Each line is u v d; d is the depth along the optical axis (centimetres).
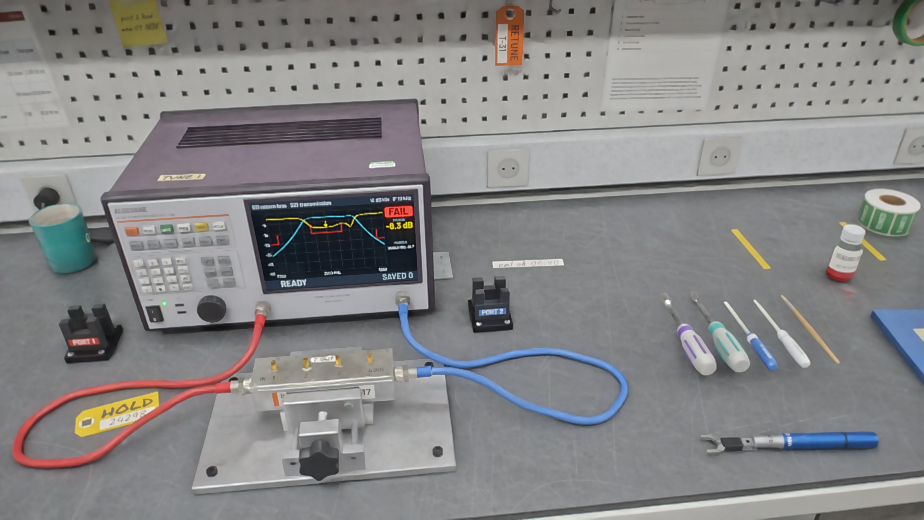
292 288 96.6
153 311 96.0
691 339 90.8
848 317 102.8
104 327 98.4
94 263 117.6
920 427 84.2
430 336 100.2
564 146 129.0
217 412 86.2
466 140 128.7
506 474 79.1
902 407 87.1
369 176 90.8
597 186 144.1
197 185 89.8
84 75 116.1
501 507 75.3
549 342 98.7
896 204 124.7
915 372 92.2
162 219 88.9
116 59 115.2
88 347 96.1
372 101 114.5
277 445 81.5
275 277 95.3
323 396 79.5
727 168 134.9
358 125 106.5
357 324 102.7
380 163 94.7
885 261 115.4
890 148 136.8
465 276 113.0
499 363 95.1
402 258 95.9
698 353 88.5
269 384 79.8
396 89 123.3
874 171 149.4
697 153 132.8
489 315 100.6
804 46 131.8
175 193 87.7
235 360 96.2
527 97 131.6
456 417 86.7
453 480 78.5
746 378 92.0
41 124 119.8
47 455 82.0
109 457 81.7
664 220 127.8
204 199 88.1
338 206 90.3
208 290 95.7
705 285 110.1
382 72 121.4
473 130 129.3
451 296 108.4
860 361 94.5
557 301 107.0
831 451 81.3
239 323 99.8
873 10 124.6
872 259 116.0
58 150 122.7
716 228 125.1
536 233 124.3
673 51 124.7
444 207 132.9
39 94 116.9
